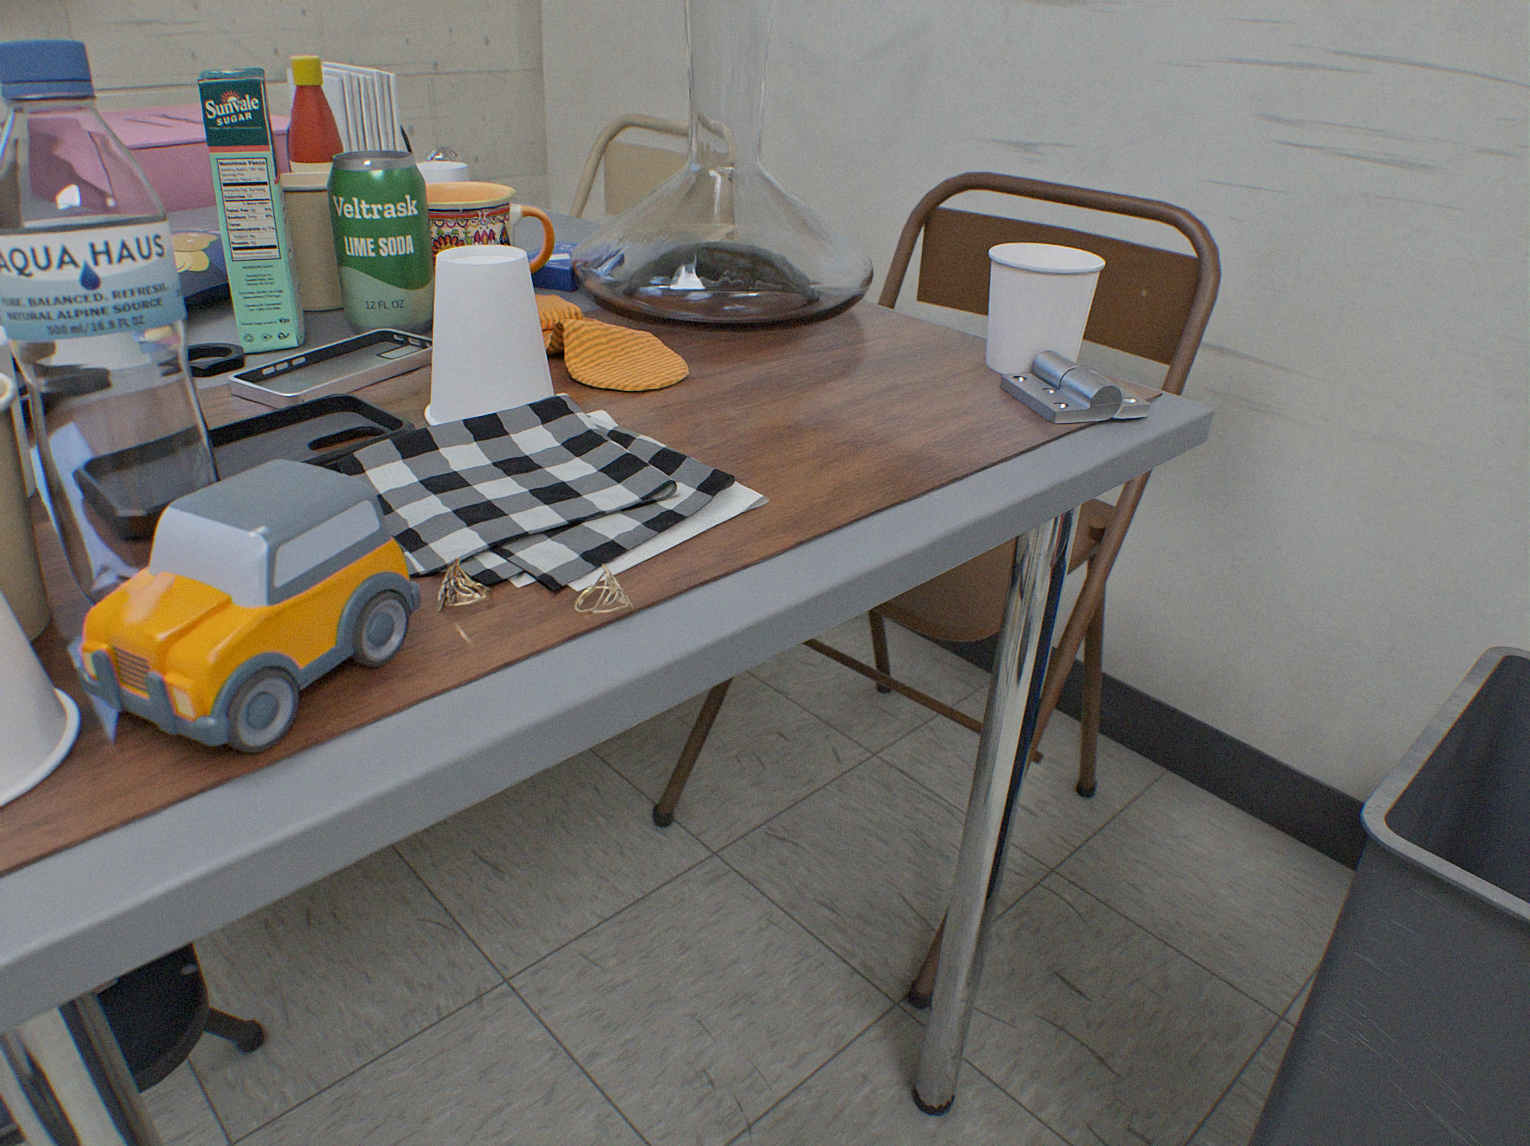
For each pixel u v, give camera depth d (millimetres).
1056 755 1530
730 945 1203
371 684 375
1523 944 521
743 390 663
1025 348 694
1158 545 1417
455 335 563
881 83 1516
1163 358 1159
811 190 1680
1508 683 737
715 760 1493
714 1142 991
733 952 1195
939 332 794
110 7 1564
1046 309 676
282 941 1176
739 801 1420
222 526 335
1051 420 633
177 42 1647
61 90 336
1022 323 686
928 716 1603
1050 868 1329
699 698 1621
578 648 406
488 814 1377
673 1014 1118
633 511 492
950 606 1002
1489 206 1015
